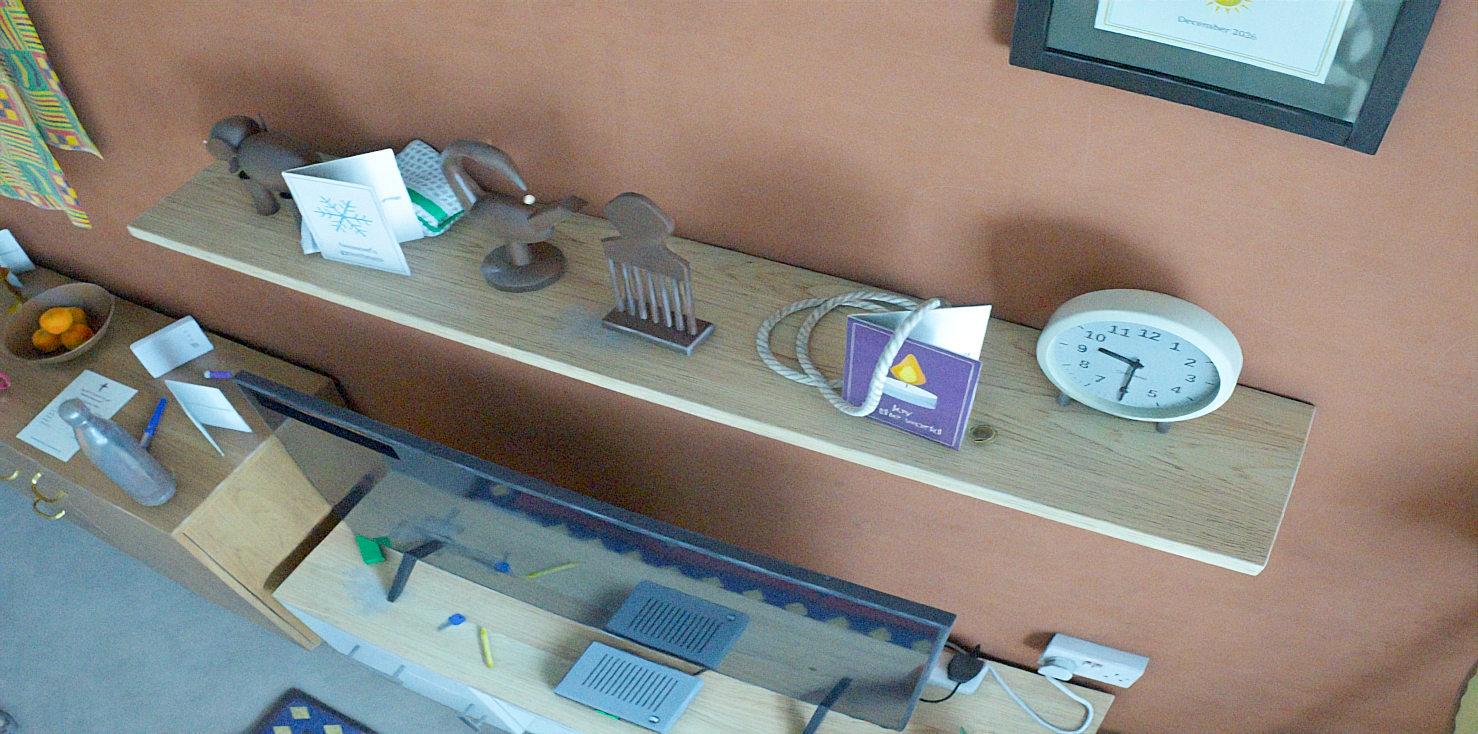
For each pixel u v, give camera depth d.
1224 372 0.831
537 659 1.761
